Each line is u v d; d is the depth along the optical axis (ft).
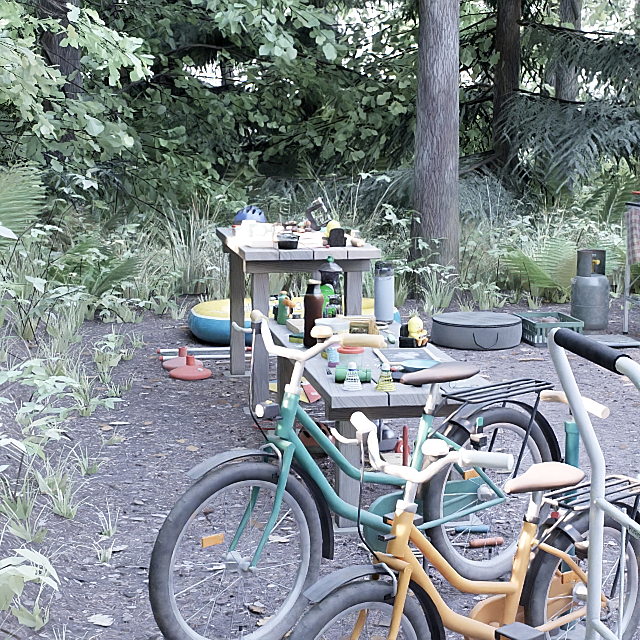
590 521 6.919
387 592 8.687
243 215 21.723
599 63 37.901
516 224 32.740
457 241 31.254
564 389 6.711
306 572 10.906
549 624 9.638
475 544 13.432
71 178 29.109
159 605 10.009
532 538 9.554
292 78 37.145
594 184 50.901
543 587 9.668
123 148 29.445
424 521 11.769
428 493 11.708
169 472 16.166
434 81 30.575
